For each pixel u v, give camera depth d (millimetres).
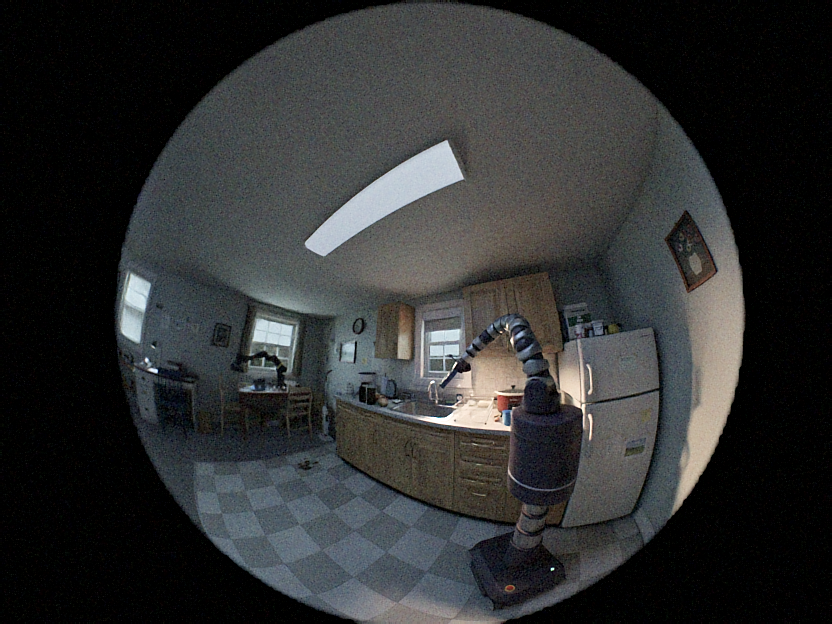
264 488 640
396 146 515
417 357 2000
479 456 889
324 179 616
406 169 588
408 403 1619
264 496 554
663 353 453
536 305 1221
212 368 1343
